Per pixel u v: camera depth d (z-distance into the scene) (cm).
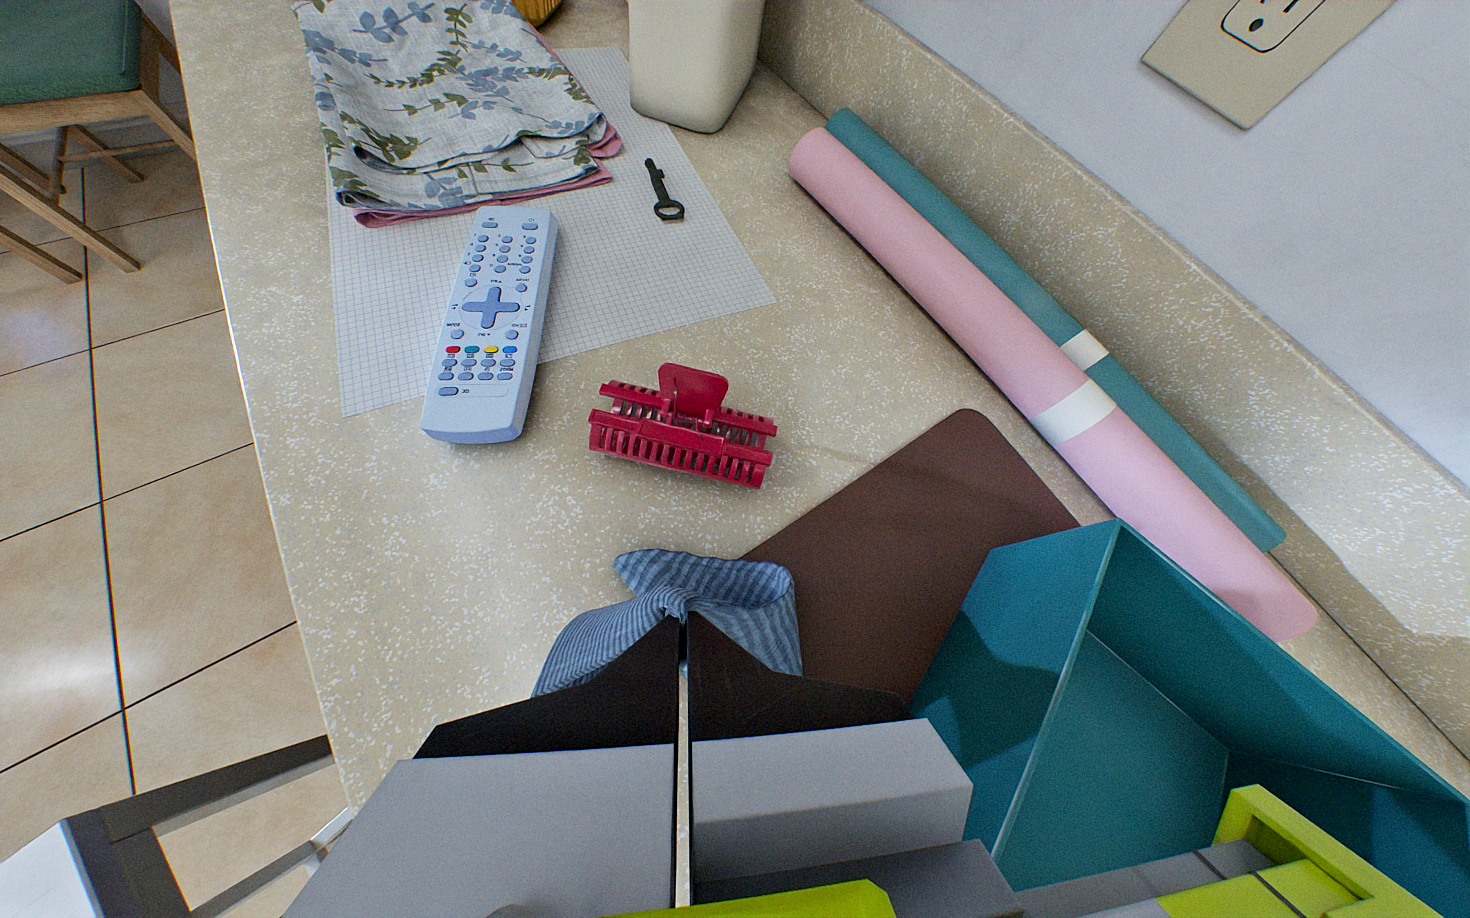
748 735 6.0
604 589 21.0
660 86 36.5
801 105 45.3
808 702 6.7
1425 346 20.7
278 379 22.7
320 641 17.9
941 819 5.1
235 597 87.8
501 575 20.4
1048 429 28.2
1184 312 27.4
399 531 20.5
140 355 106.5
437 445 22.6
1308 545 27.1
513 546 21.1
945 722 17.3
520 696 18.4
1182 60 23.1
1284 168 22.1
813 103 45.2
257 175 28.7
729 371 28.0
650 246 31.8
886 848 5.0
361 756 16.5
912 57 34.4
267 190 28.3
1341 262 21.9
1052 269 33.3
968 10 30.9
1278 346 24.3
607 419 21.9
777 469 25.5
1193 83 23.1
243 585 89.0
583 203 32.7
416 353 24.8
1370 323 21.9
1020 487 27.5
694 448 21.9
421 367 24.4
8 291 107.5
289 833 73.6
